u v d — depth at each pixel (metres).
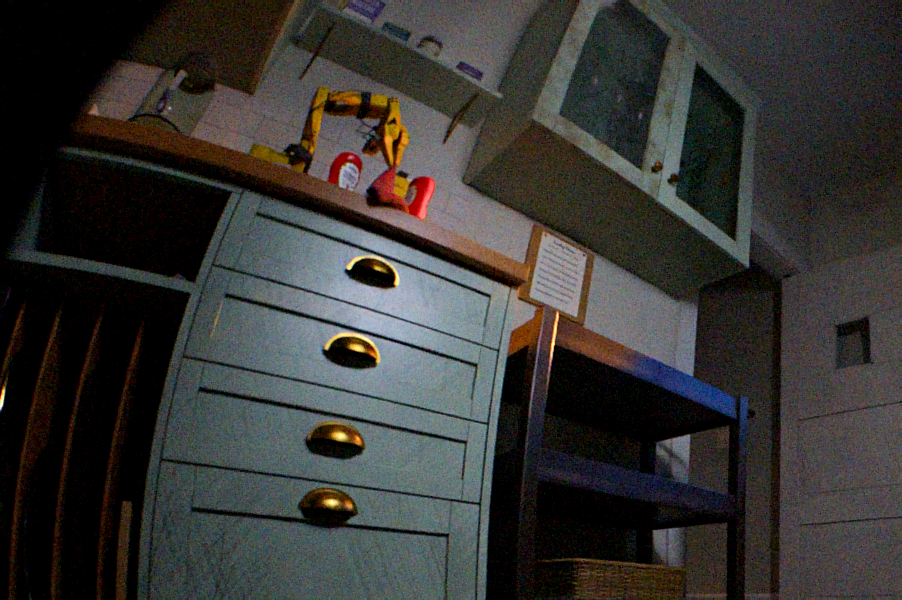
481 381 0.923
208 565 0.513
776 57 1.937
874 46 1.853
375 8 0.723
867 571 2.556
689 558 3.334
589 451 1.686
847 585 2.605
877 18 1.684
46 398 0.286
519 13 1.209
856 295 2.654
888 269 2.564
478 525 0.933
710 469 3.292
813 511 2.718
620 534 1.798
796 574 2.749
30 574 0.278
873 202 2.824
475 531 0.922
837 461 2.669
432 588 0.851
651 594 1.414
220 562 0.530
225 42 0.398
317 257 0.617
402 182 0.944
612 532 1.768
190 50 0.344
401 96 0.963
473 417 0.913
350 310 0.683
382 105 0.662
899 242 2.731
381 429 0.762
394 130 0.700
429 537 0.848
